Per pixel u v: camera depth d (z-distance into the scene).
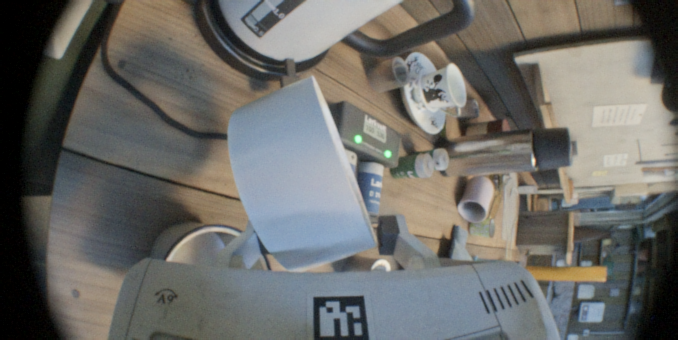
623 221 2.211
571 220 0.917
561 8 0.322
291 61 0.277
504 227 0.923
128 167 0.197
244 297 0.107
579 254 3.204
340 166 0.126
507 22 0.401
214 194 0.257
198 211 0.243
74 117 0.156
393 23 0.452
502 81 0.578
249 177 0.128
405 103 0.456
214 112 0.258
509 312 0.104
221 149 0.263
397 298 0.112
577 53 0.377
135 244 0.196
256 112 0.141
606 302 2.680
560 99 0.535
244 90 0.282
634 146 0.612
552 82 0.486
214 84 0.258
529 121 0.725
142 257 0.199
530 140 0.427
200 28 0.240
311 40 0.248
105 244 0.175
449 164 0.538
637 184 0.962
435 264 0.137
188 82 0.238
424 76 0.475
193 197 0.240
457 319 0.104
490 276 0.121
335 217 0.133
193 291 0.105
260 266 0.211
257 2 0.206
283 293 0.111
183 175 0.234
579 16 0.319
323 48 0.280
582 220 2.605
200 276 0.112
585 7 0.294
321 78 0.359
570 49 0.376
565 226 0.940
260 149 0.130
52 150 0.183
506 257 0.949
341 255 0.155
